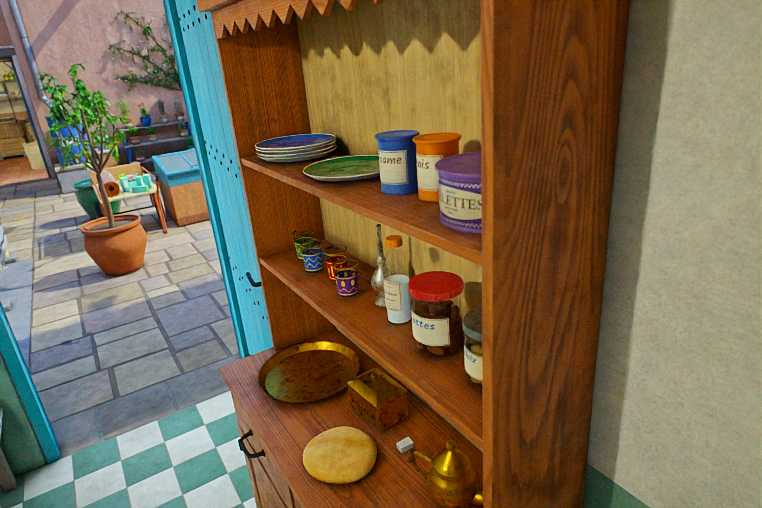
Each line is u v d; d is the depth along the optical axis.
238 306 2.743
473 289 1.032
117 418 2.714
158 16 8.510
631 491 0.839
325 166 1.148
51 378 3.127
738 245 0.599
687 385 0.702
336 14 1.195
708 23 0.564
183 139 9.255
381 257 1.136
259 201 1.467
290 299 1.613
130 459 2.420
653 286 0.706
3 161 11.744
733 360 0.639
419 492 1.076
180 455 2.418
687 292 0.667
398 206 0.855
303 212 1.553
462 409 0.817
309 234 1.416
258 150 1.269
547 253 0.673
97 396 2.913
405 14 0.981
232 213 2.127
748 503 0.673
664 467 0.771
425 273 0.976
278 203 1.500
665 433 0.753
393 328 1.069
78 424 2.695
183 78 2.311
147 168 9.068
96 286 4.416
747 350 0.622
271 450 1.227
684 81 0.601
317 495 1.091
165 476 2.301
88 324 3.760
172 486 2.243
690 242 0.646
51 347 3.493
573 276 0.719
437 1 0.897
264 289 1.554
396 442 1.217
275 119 1.425
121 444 2.523
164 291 4.198
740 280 0.607
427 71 0.971
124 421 2.686
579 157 0.653
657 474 0.785
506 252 0.628
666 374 0.725
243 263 2.184
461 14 0.857
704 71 0.580
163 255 5.001
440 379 0.894
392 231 1.244
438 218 0.780
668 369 0.720
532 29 0.550
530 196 0.623
